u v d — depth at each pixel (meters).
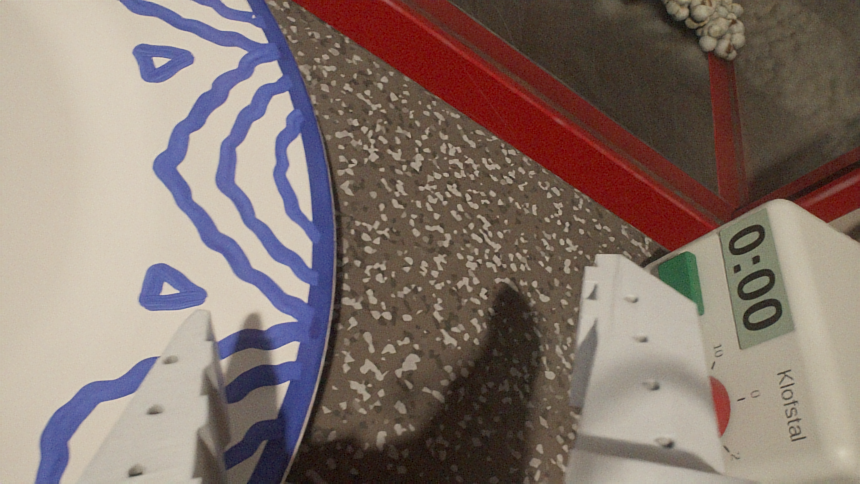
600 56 0.417
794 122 0.581
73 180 0.157
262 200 0.169
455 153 0.252
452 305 0.220
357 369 0.191
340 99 0.232
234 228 0.163
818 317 0.205
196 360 0.098
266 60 0.187
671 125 0.429
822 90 0.572
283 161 0.176
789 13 0.656
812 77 0.589
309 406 0.151
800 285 0.211
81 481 0.080
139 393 0.093
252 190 0.169
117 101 0.167
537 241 0.256
